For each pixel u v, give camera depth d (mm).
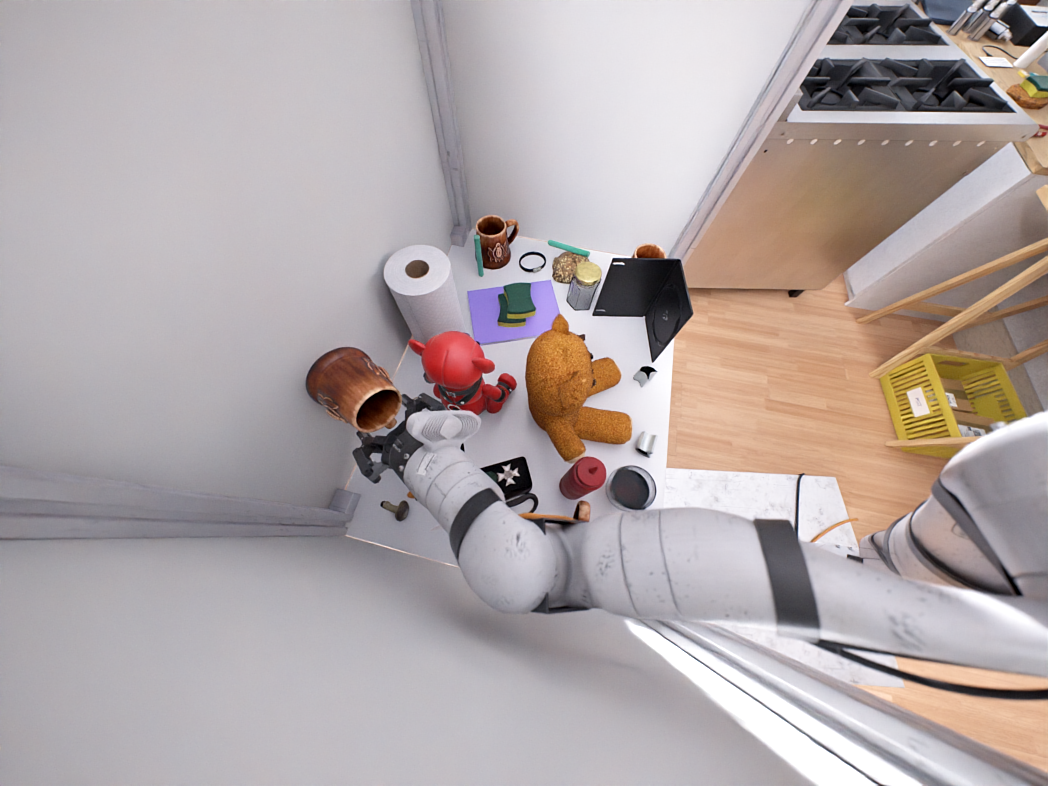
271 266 394
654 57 551
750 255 1522
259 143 348
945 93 1164
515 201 850
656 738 178
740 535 190
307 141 404
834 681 254
